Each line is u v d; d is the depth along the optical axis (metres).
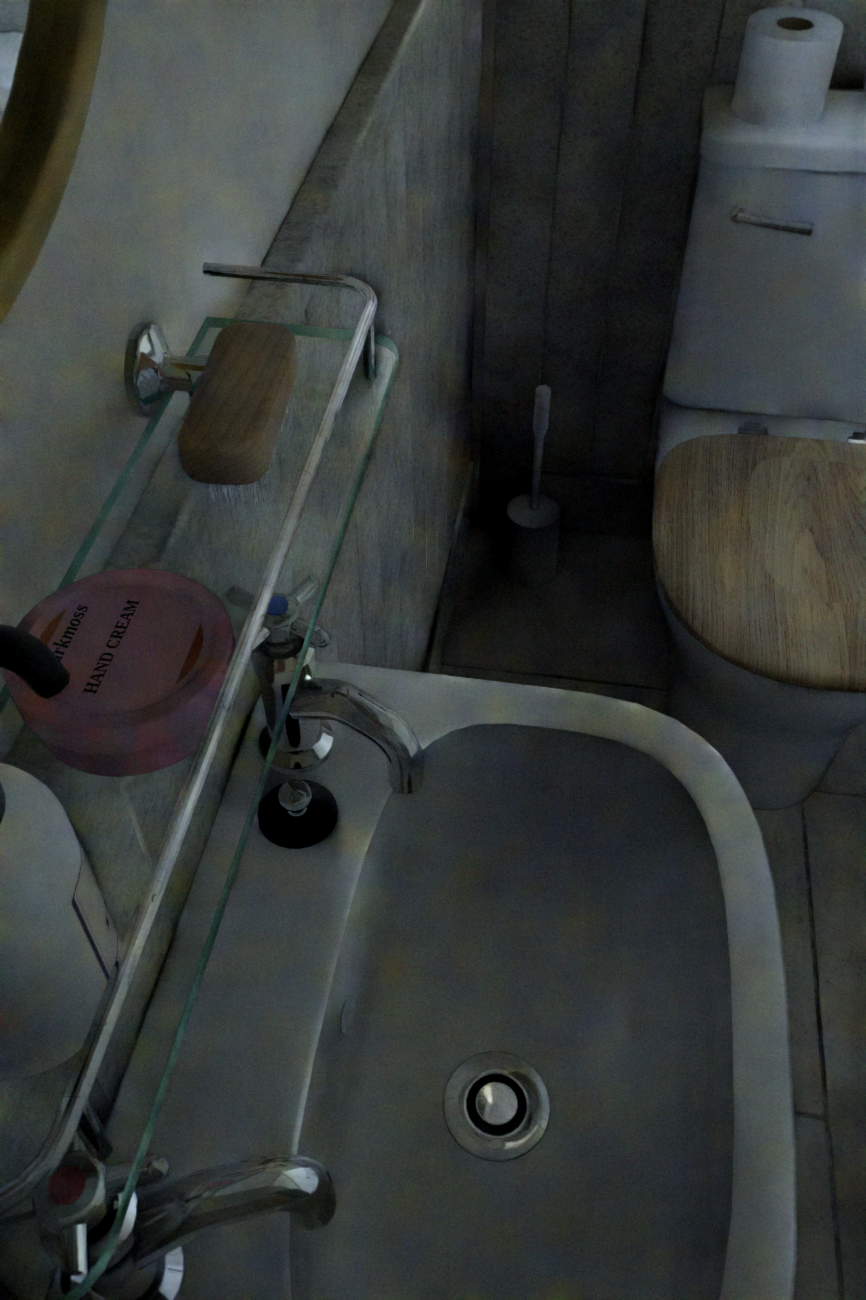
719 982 0.643
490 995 0.756
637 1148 0.685
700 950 0.693
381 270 1.026
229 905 0.645
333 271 0.844
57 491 0.464
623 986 0.756
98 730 0.359
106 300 0.490
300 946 0.628
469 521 2.098
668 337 1.678
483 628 1.951
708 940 0.678
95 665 0.378
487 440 2.004
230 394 0.474
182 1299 0.513
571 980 0.762
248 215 0.669
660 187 1.631
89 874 0.299
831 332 1.550
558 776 0.765
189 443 0.452
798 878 1.621
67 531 0.477
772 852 1.650
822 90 1.377
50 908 0.276
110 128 0.476
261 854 0.668
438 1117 0.703
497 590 2.014
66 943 0.288
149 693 0.370
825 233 1.451
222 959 0.623
